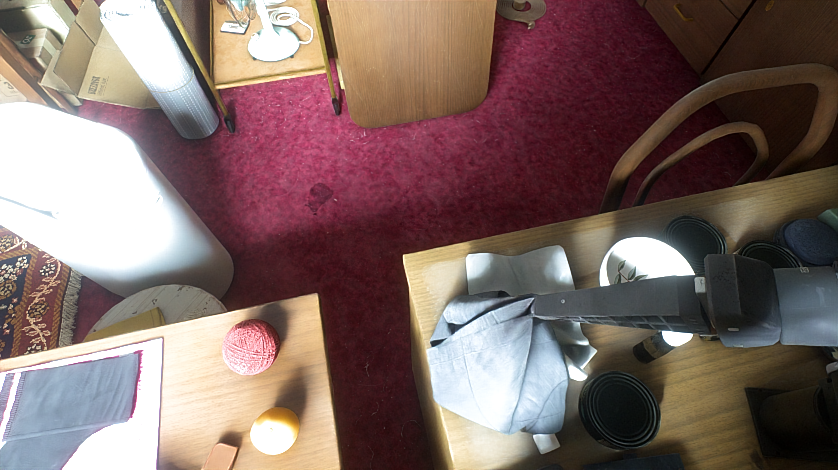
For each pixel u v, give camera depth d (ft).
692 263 1.970
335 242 4.948
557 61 6.443
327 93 6.093
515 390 1.505
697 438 1.711
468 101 5.783
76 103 5.910
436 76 5.392
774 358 1.865
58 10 5.664
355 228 5.039
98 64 5.798
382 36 4.858
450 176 5.409
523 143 5.674
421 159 5.536
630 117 5.908
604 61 6.449
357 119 5.603
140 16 4.323
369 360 4.309
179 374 1.787
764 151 2.562
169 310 3.010
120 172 2.984
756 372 1.836
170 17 5.094
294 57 5.452
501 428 1.617
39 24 5.689
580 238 2.144
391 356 4.329
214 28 5.715
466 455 1.677
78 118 3.222
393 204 5.202
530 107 5.987
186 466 1.626
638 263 2.031
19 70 4.472
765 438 1.697
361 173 5.423
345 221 5.084
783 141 4.613
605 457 1.677
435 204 5.206
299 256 4.859
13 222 3.056
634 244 1.987
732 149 5.647
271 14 5.832
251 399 1.742
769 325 0.841
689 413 1.756
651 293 1.001
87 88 5.517
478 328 1.562
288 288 4.673
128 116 5.861
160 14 4.490
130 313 2.998
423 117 5.813
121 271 3.488
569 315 1.160
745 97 4.944
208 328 1.881
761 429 1.712
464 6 4.813
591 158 5.560
